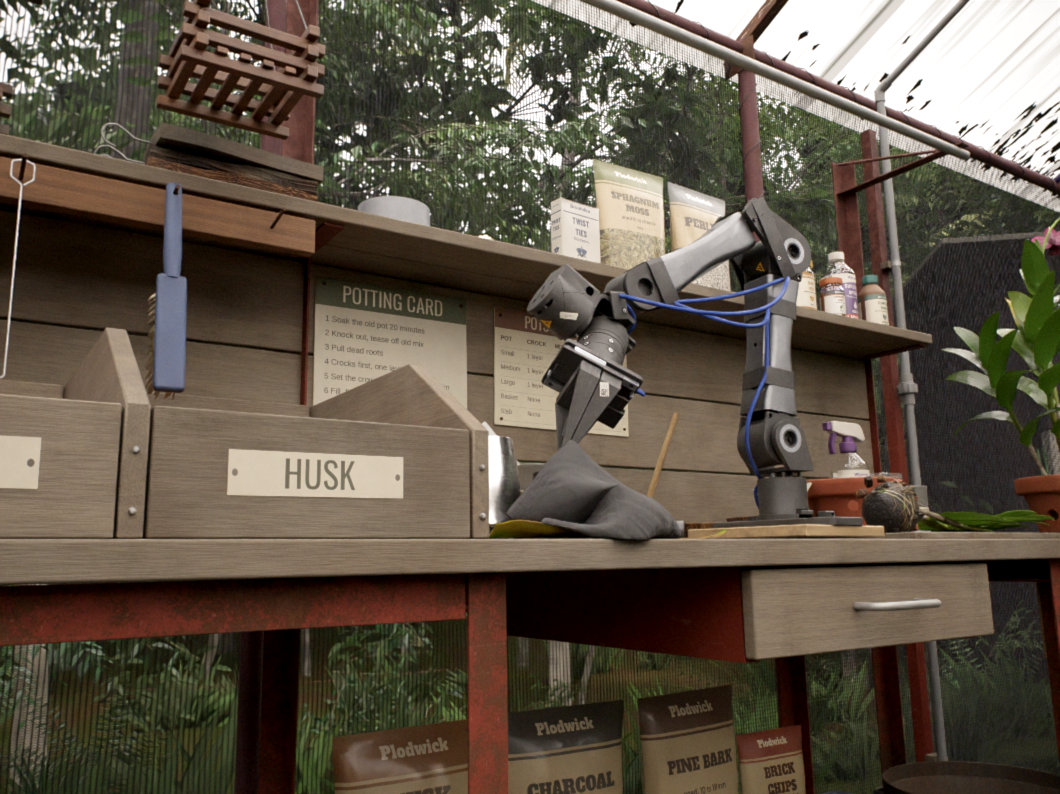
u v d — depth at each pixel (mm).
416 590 767
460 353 1498
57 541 593
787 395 1178
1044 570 1390
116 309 1208
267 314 1325
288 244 1174
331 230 1240
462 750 1273
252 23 995
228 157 1182
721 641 1003
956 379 1746
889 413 2299
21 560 580
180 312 1023
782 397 1174
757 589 968
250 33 997
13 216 1156
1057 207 3320
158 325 1005
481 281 1494
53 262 1174
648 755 1448
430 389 894
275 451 708
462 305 1513
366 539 716
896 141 2631
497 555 780
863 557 1062
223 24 980
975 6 2379
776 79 1628
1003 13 2425
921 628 1120
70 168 1045
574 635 1233
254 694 1321
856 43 2387
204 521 670
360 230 1255
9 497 602
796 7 2239
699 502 1757
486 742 777
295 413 1172
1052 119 2870
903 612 1105
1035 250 1698
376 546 719
